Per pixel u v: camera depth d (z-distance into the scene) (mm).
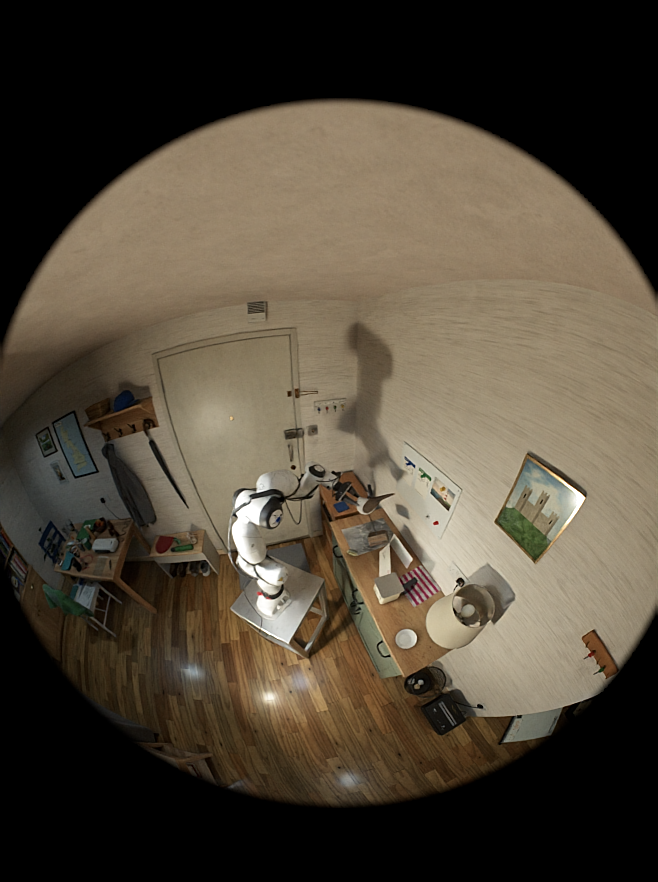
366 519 1501
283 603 974
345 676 1074
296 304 1233
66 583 826
